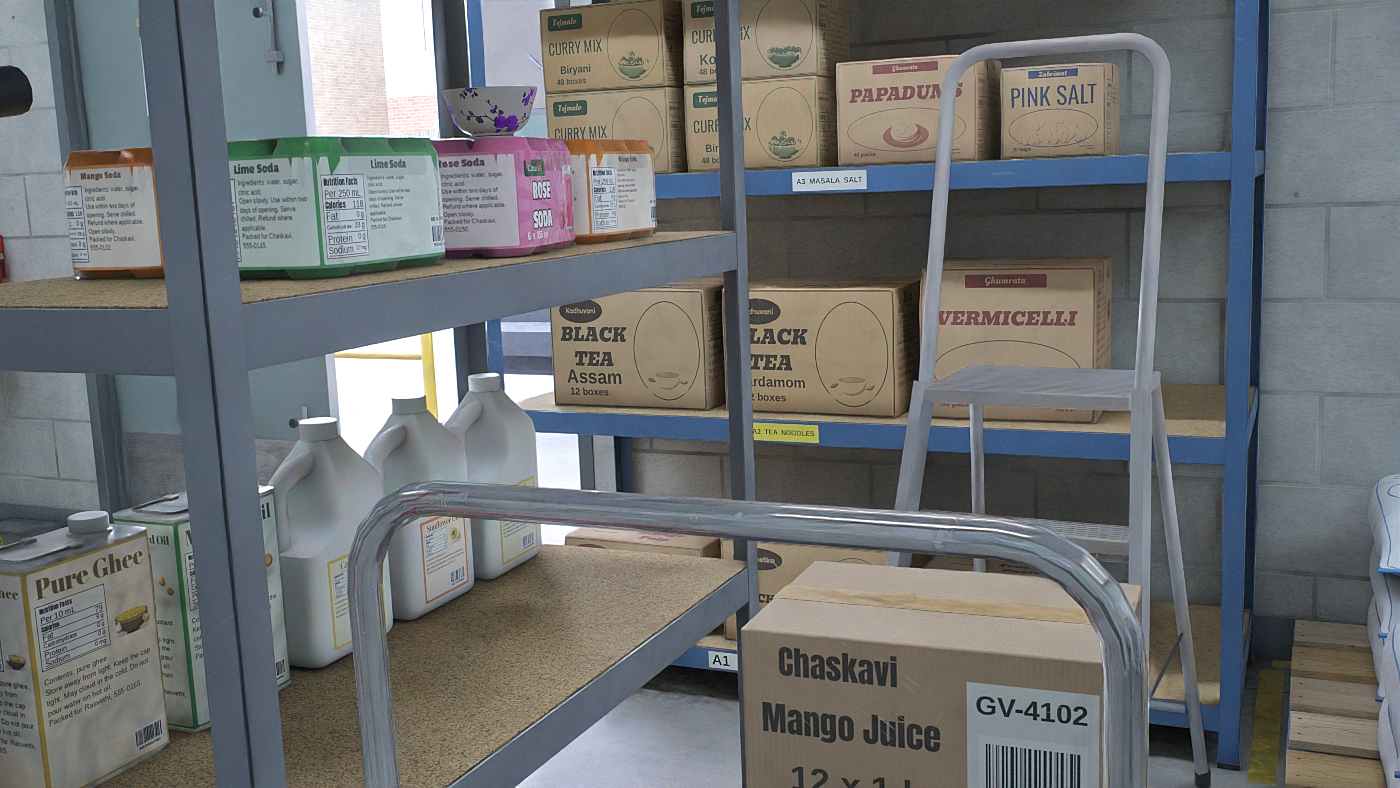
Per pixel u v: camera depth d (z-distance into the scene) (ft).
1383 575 8.503
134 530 4.303
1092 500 10.357
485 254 4.660
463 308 4.059
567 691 4.776
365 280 3.791
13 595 3.926
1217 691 8.426
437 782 4.092
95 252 4.291
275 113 13.171
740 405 6.195
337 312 3.535
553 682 4.866
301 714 4.664
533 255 4.705
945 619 4.681
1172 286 9.873
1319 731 7.898
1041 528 2.502
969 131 8.504
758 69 9.057
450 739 4.404
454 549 5.815
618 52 9.448
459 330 6.679
